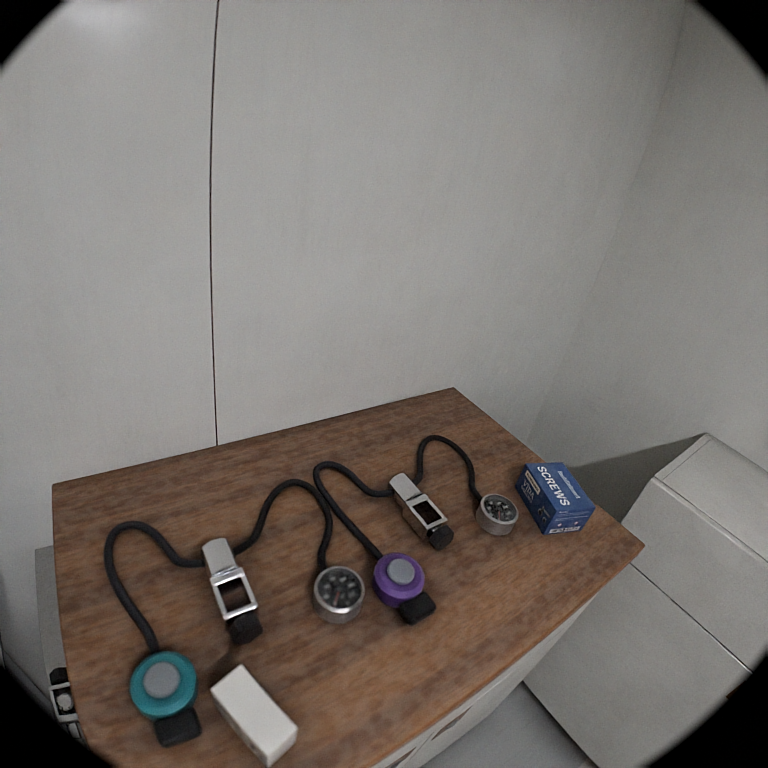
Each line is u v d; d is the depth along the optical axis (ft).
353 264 2.303
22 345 1.587
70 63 1.219
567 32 2.255
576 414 4.256
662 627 2.587
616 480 3.976
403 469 2.493
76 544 1.697
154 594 1.595
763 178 2.594
